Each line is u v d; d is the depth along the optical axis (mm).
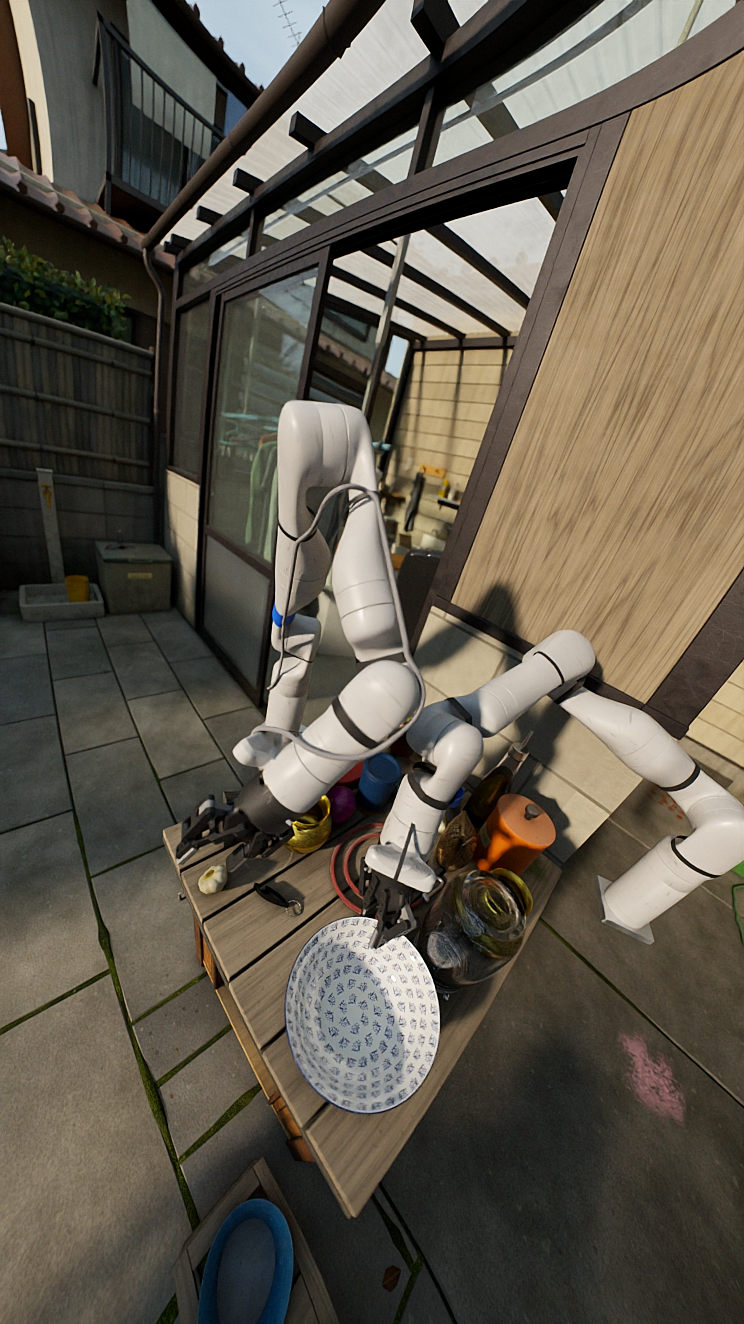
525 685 491
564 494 675
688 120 426
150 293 3478
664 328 508
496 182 636
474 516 824
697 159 428
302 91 786
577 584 687
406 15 644
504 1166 660
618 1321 520
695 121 422
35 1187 495
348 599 359
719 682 545
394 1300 489
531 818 659
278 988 445
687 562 553
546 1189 635
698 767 554
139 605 2484
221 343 1625
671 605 579
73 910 902
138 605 2479
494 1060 845
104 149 3288
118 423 2277
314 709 2060
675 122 435
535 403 680
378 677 330
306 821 688
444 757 402
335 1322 408
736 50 389
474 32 592
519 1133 716
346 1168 309
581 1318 513
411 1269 518
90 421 2167
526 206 1180
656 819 1952
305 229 1055
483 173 645
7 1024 659
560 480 675
